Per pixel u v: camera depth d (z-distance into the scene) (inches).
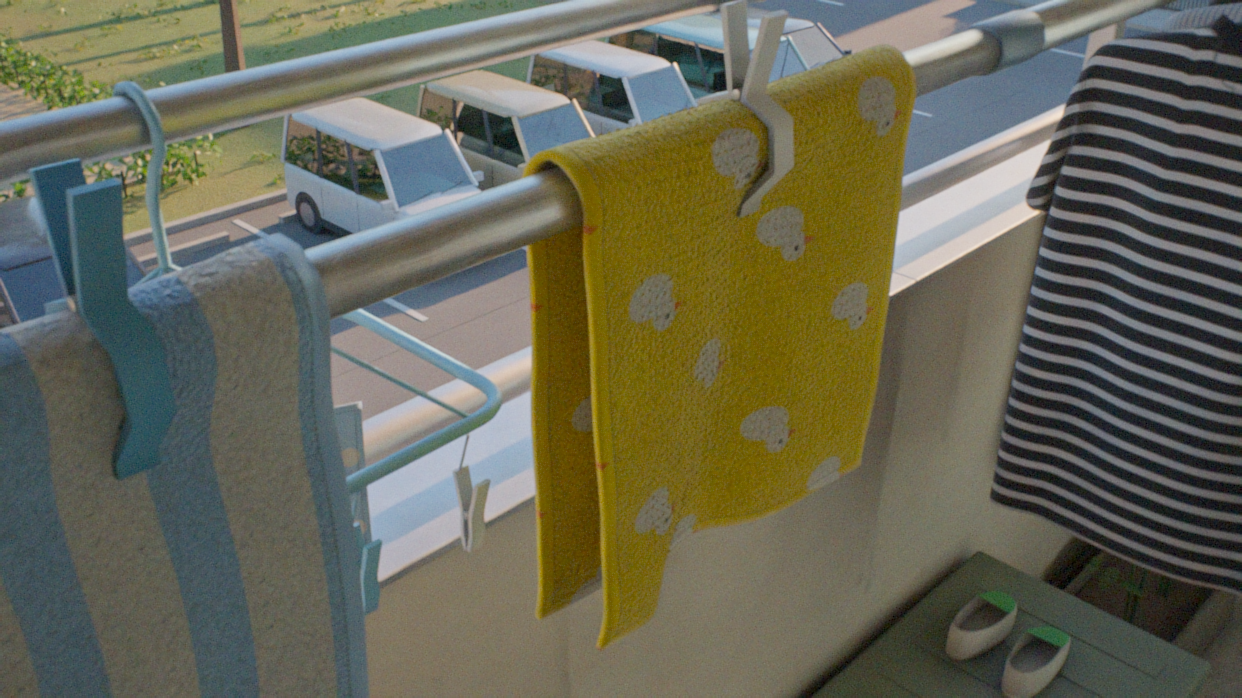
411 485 48.90
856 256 29.49
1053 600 83.21
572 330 24.91
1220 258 56.46
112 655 18.38
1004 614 81.12
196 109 25.81
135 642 18.61
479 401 48.29
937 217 74.72
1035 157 84.65
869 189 28.78
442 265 19.99
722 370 28.29
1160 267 58.39
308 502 19.56
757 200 26.31
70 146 24.09
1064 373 64.12
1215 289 57.08
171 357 16.57
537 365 24.59
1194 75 54.51
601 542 25.68
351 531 20.33
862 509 73.15
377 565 29.26
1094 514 65.78
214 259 17.56
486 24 31.17
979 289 74.55
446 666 49.09
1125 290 60.18
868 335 31.23
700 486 29.75
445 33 30.31
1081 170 59.48
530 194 21.25
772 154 24.94
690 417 27.23
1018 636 79.86
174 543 18.48
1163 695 75.59
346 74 28.24
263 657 20.47
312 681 21.27
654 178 22.80
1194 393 59.48
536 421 25.27
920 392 73.43
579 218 22.07
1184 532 62.76
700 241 24.74
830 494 69.27
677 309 24.99
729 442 29.66
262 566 19.66
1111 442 63.49
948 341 73.85
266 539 19.44
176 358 16.64
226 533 19.00
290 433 18.79
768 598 68.08
